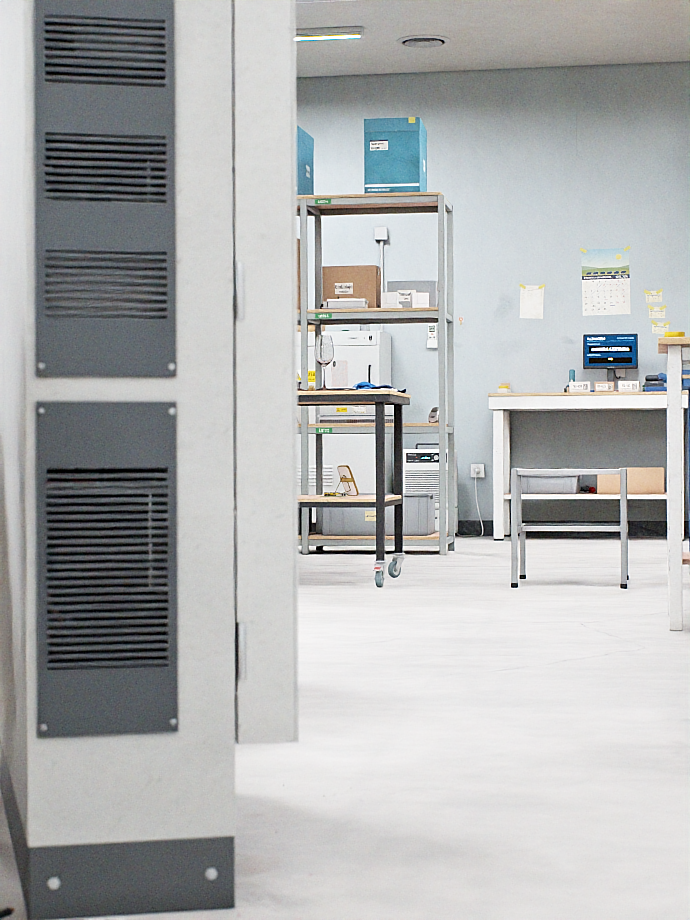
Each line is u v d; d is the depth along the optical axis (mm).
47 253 2111
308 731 3534
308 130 11624
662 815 2710
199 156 2158
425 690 4126
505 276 11407
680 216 11217
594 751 3285
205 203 2160
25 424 2121
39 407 2111
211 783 2162
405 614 6025
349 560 8969
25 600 2140
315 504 7266
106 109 2129
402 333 11522
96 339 2126
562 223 11344
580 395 10737
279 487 2183
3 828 2639
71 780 2124
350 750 3308
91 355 2125
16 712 2372
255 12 2176
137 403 2138
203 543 2160
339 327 11592
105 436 2129
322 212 9904
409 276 11513
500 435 10827
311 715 3746
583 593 6864
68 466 2119
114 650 2185
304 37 10294
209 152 2161
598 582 7423
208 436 2161
